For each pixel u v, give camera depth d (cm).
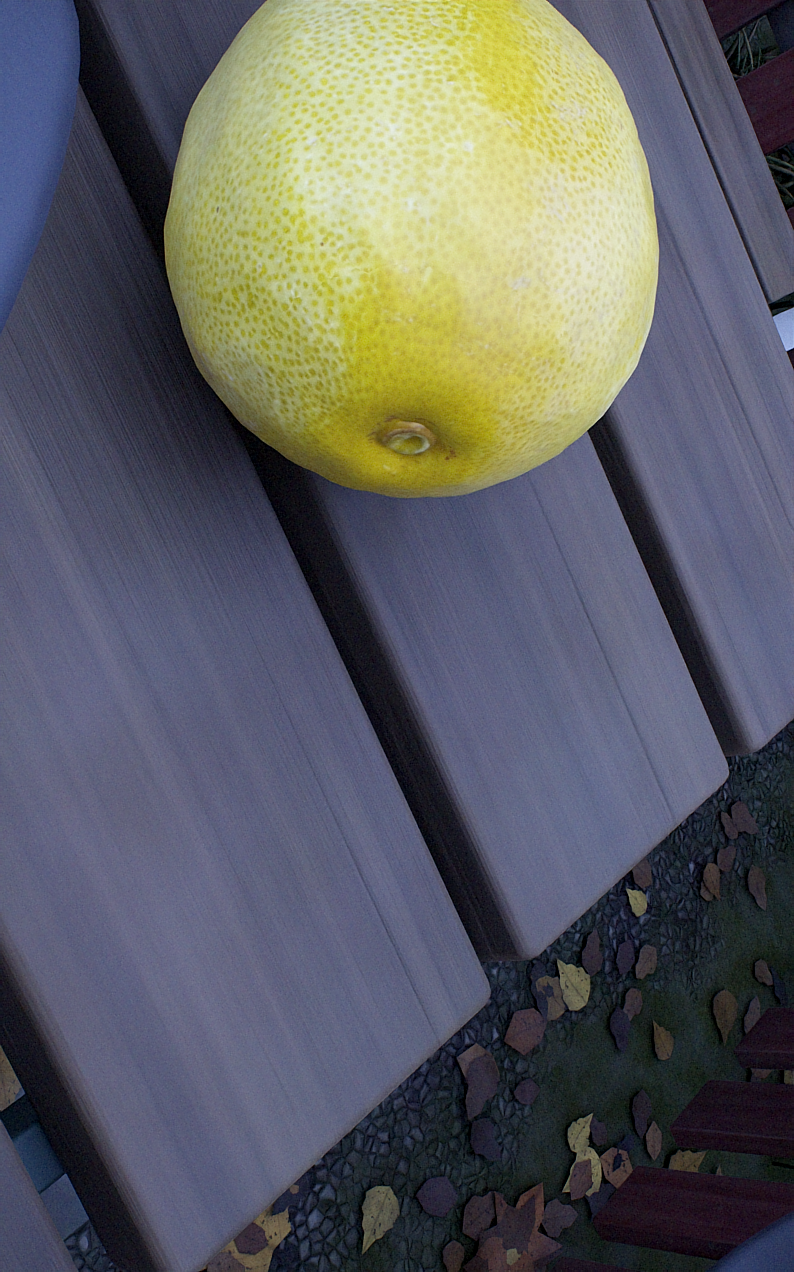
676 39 78.0
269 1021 17.3
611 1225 110.0
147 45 19.0
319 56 14.6
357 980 18.3
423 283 14.1
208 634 17.8
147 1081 16.1
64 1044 15.5
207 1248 16.2
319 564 20.1
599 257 14.8
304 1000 17.7
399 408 14.9
